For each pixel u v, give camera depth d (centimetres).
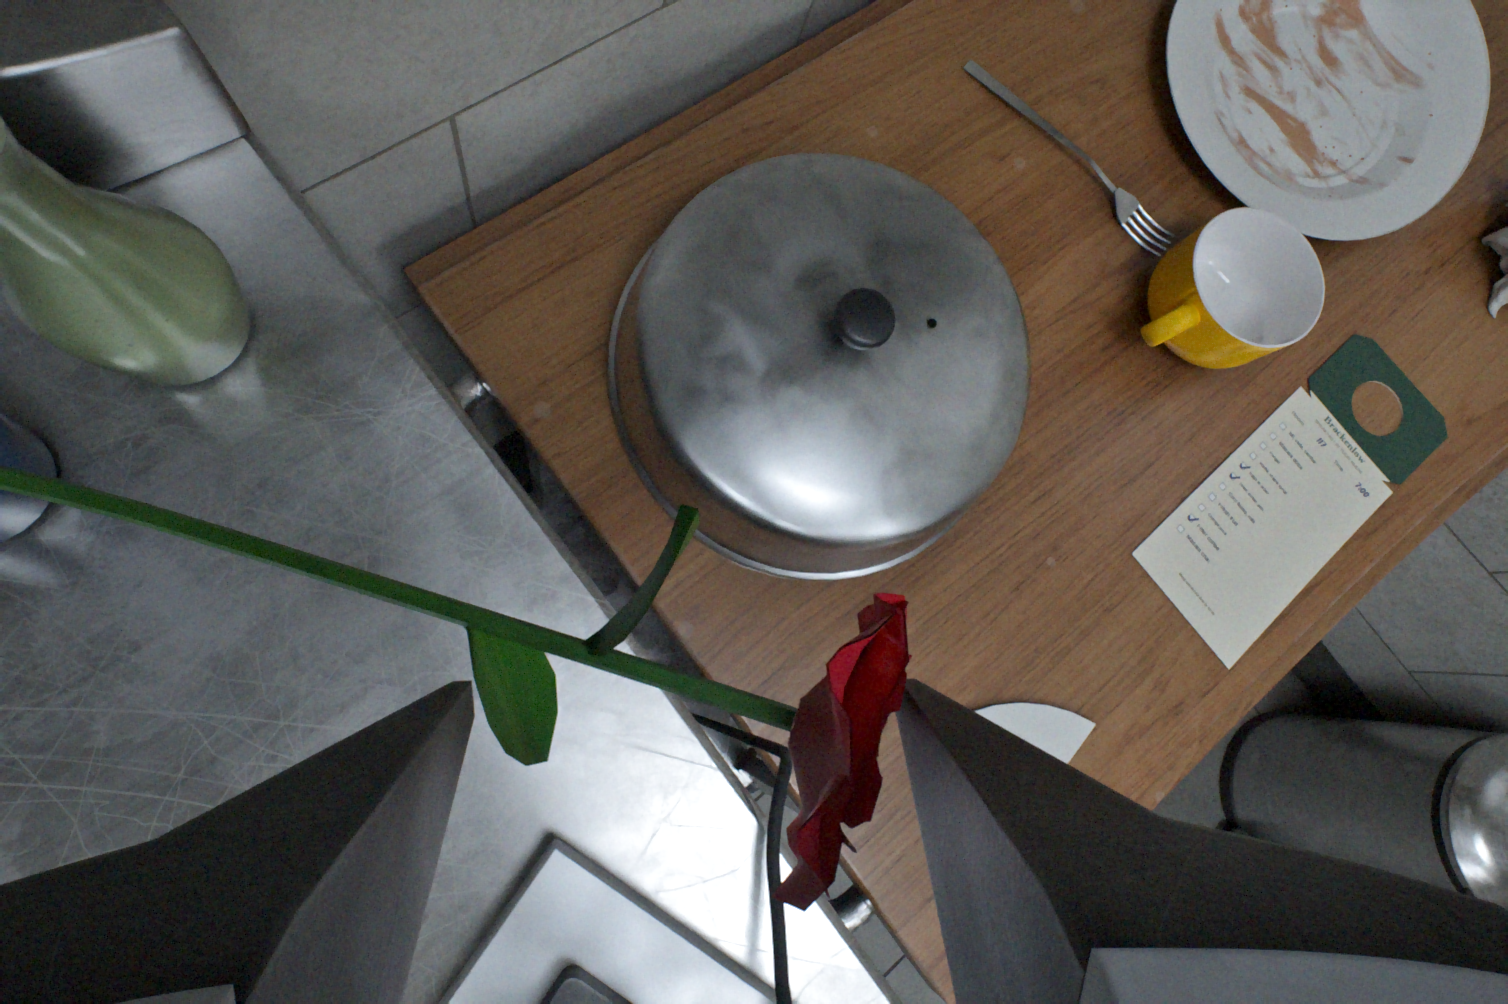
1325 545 63.9
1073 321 62.7
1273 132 68.8
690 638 52.9
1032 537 59.1
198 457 36.0
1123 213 64.6
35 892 7.6
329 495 36.8
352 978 8.3
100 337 31.0
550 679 14.0
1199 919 7.5
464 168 56.5
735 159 59.1
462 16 44.8
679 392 47.8
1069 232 63.9
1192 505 62.1
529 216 57.8
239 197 38.1
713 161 58.7
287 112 42.9
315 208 50.4
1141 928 7.3
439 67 46.9
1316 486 64.7
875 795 10.6
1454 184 69.2
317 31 40.0
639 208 57.0
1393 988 6.8
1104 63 67.2
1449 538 112.4
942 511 50.5
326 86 43.0
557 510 110.6
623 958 34.6
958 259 52.5
